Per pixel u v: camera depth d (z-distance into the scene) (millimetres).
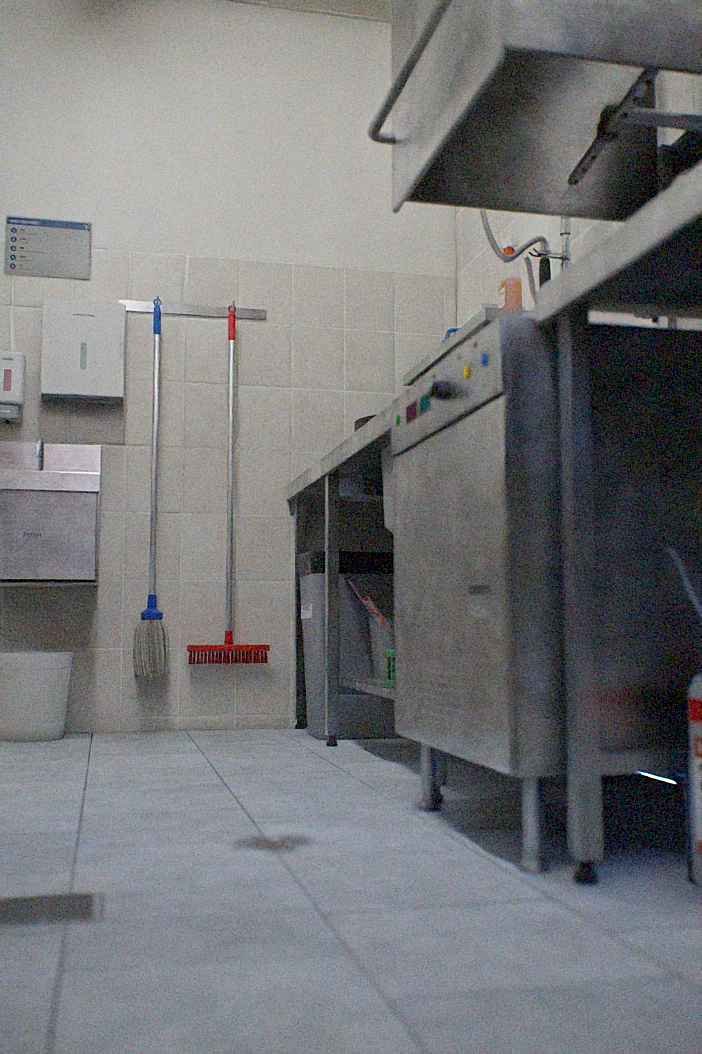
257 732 3663
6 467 3681
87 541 3373
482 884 1515
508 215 3635
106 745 3270
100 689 3699
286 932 1278
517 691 1571
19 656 3364
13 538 3320
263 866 1628
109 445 3791
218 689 3795
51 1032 968
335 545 3299
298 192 4057
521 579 1591
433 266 4158
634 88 1892
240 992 1069
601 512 1633
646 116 2076
